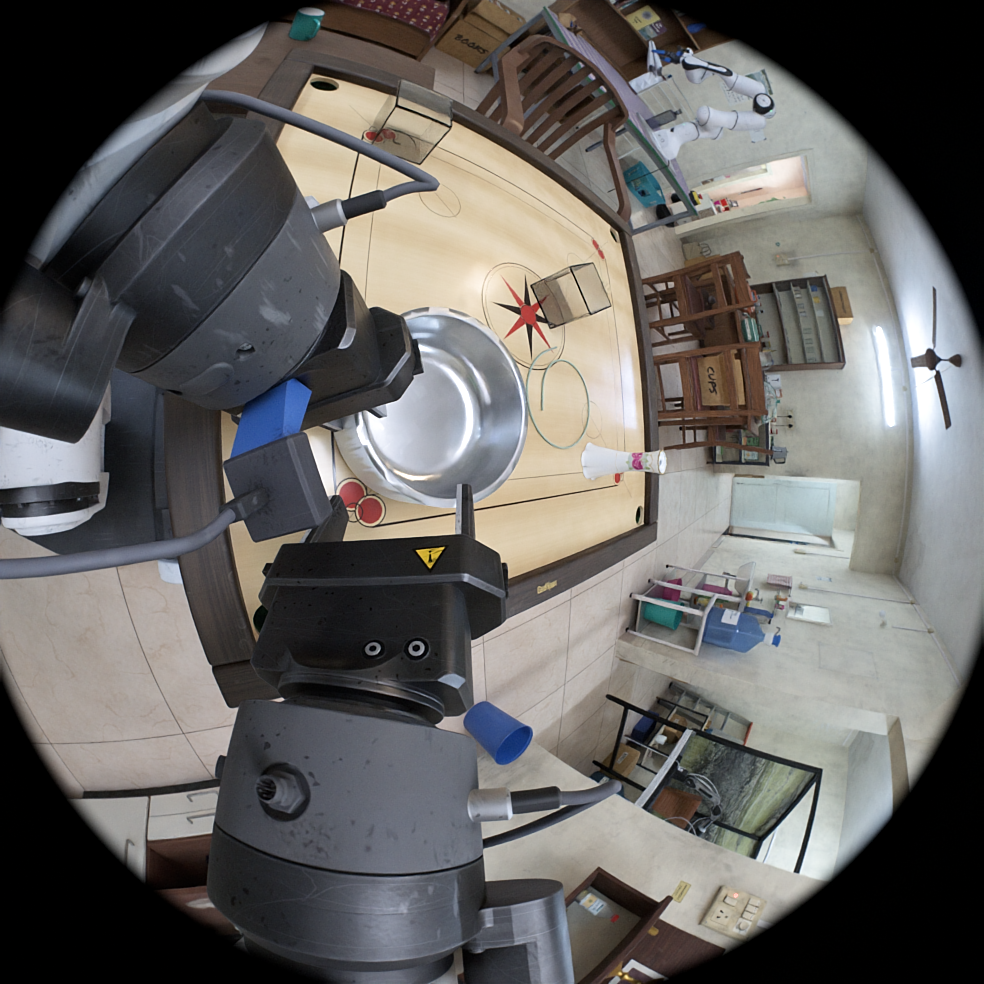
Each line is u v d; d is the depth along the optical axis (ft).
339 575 0.391
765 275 8.384
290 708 0.203
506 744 3.913
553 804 0.208
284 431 0.336
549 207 1.435
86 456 0.493
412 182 0.245
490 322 1.227
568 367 1.561
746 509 15.461
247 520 0.346
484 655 4.245
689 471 9.538
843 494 11.750
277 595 0.371
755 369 3.962
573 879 1.765
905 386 4.654
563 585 1.542
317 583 0.385
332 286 0.307
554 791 0.219
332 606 0.361
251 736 0.180
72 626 1.136
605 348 1.793
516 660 4.680
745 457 10.333
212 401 0.282
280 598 0.367
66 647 1.042
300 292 0.256
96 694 1.176
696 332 5.874
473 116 0.965
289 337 0.279
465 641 0.358
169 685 1.764
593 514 1.775
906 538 5.146
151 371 0.185
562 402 1.540
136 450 1.372
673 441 8.328
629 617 7.227
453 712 0.372
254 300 0.210
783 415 9.287
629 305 2.024
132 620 1.604
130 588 1.622
